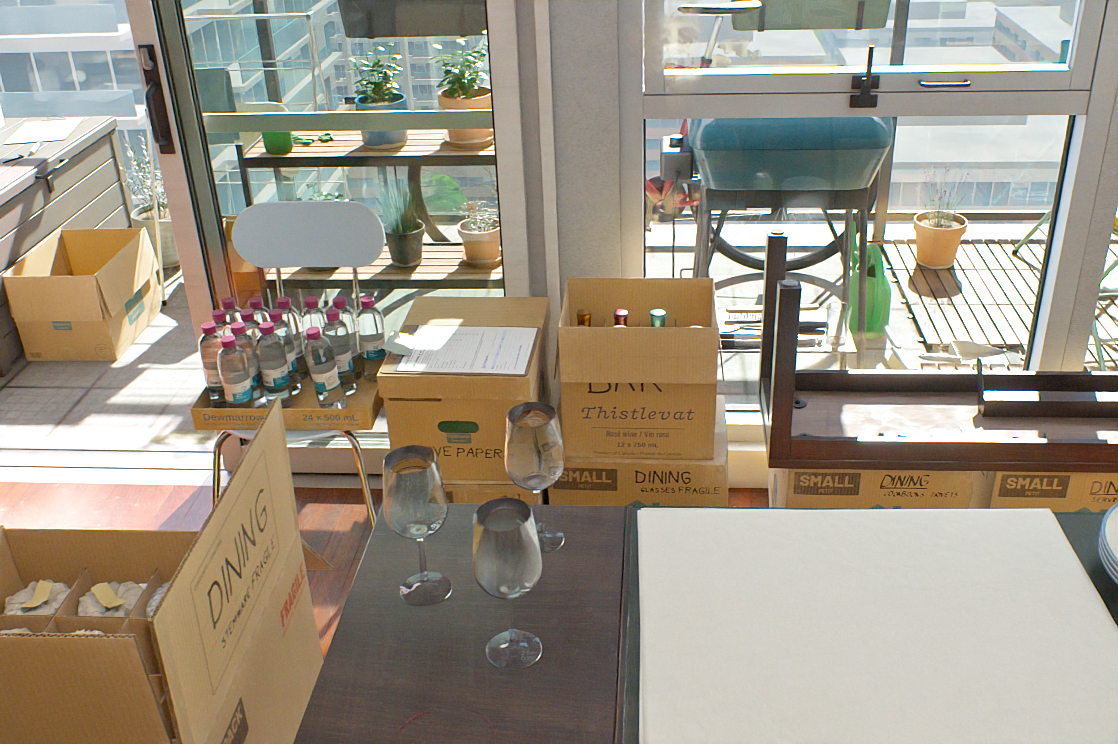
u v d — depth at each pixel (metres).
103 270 3.648
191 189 2.714
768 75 2.485
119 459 3.193
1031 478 2.459
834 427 2.576
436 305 2.661
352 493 3.014
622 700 1.283
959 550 1.474
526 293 2.771
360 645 1.381
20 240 3.767
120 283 3.750
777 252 2.536
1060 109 2.471
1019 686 1.255
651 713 1.241
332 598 2.633
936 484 2.488
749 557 1.477
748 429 2.932
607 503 2.581
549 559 1.516
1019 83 2.449
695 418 2.472
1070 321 2.712
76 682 1.178
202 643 1.282
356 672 1.339
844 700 1.248
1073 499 2.476
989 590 1.401
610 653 1.352
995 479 2.469
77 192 4.138
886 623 1.356
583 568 1.497
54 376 3.667
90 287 3.617
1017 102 2.471
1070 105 2.465
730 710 1.241
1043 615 1.357
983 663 1.290
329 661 1.358
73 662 1.160
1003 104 2.476
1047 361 2.767
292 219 2.650
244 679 1.428
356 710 1.285
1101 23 2.375
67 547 1.703
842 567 1.452
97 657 1.154
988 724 1.209
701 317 2.635
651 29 2.447
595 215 2.655
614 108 2.528
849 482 2.499
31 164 3.867
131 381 3.618
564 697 1.291
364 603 1.450
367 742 1.242
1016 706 1.230
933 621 1.356
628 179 2.627
